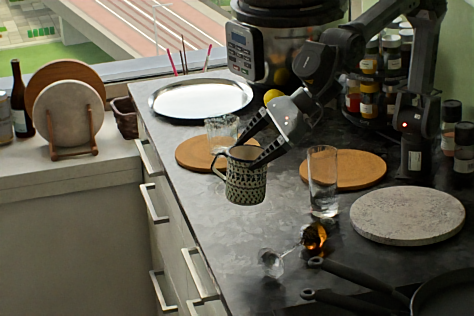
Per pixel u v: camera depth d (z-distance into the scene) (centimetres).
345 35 229.3
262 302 222.4
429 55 254.3
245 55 302.2
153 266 347.6
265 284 228.0
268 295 224.5
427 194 253.3
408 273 228.5
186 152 280.2
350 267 215.4
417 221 243.1
